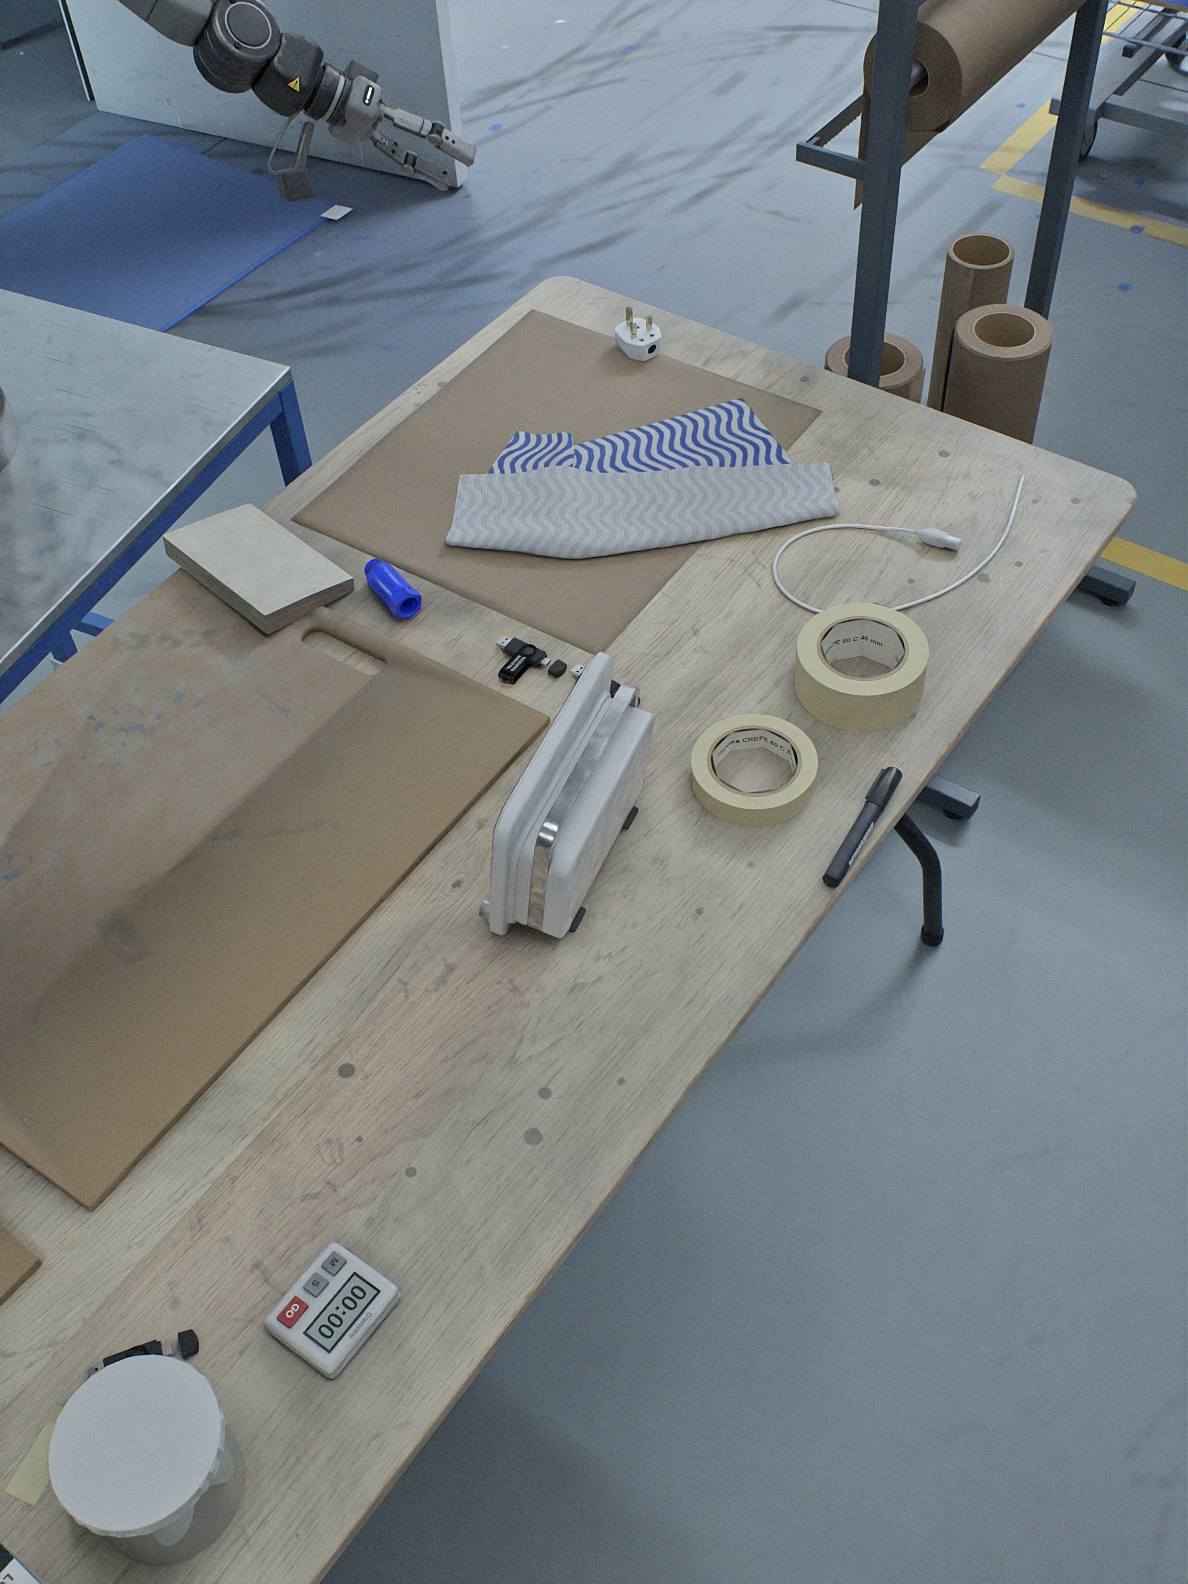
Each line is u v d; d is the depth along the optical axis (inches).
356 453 69.08
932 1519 67.78
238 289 130.21
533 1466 69.99
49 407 70.69
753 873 53.64
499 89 149.45
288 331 126.06
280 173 53.53
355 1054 49.94
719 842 54.55
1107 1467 68.77
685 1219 76.96
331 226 135.63
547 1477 69.66
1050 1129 79.02
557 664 59.93
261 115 141.46
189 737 58.42
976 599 61.45
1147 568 104.06
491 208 136.18
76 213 138.62
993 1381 71.33
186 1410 39.44
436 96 131.87
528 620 61.94
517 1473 69.83
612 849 54.59
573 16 158.20
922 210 132.63
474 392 71.41
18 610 62.34
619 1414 71.23
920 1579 66.32
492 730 57.89
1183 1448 69.11
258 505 112.64
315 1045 50.22
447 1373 43.41
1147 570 103.94
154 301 129.31
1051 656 99.49
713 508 65.31
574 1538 68.01
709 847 54.44
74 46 147.77
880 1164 78.28
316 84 53.29
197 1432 39.08
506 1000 50.93
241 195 139.17
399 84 132.65
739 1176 78.24
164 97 144.95
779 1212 76.95
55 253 134.67
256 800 56.32
